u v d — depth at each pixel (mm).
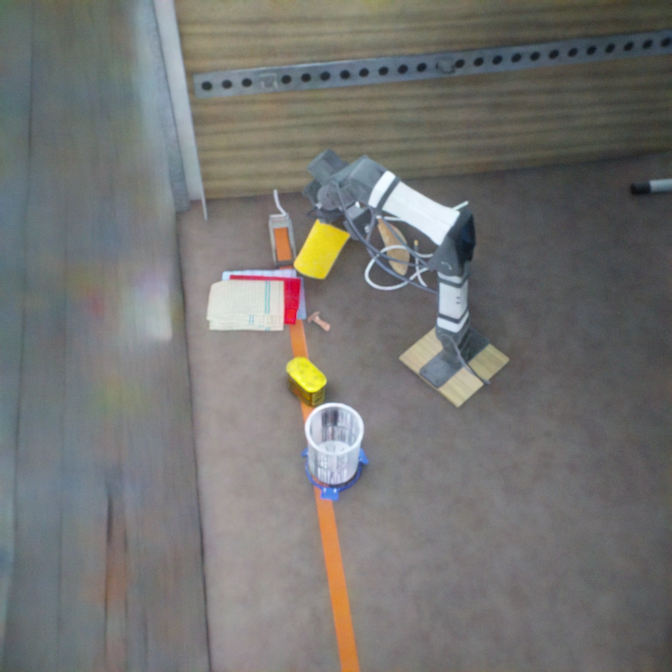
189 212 2513
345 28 2145
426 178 2609
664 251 2469
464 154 2551
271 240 2432
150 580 848
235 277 2346
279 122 2347
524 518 2017
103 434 632
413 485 2056
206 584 1916
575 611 1902
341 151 2465
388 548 1969
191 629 1361
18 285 409
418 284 2132
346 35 2161
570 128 2536
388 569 1942
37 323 436
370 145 2464
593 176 2625
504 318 2330
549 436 2136
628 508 2037
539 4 2181
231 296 2308
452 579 1934
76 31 698
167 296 1640
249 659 1831
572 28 2256
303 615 1883
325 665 1828
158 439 1053
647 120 2562
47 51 562
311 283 2381
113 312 753
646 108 2523
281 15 2089
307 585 1919
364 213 1995
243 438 2114
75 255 563
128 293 871
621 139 2607
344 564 1946
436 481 2063
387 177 1897
